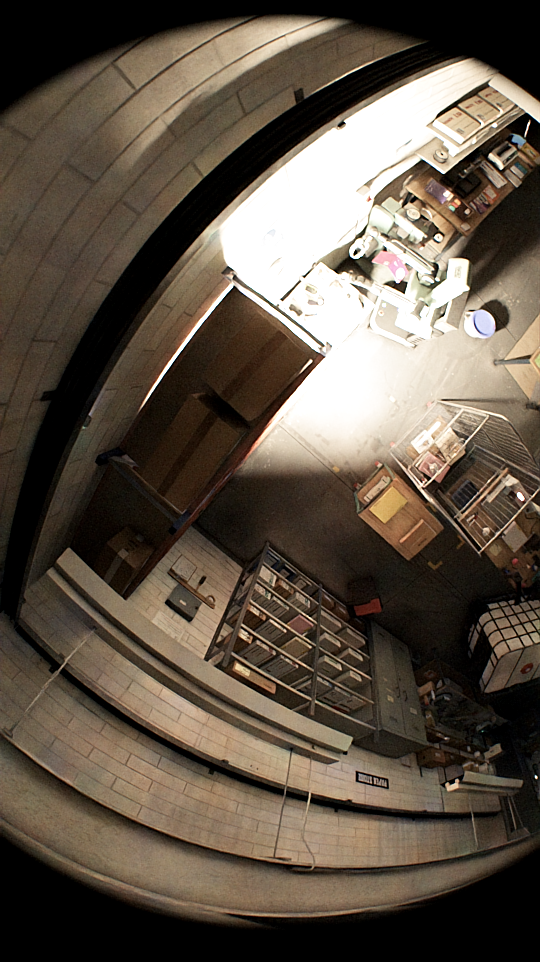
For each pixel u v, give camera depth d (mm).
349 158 1049
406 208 1662
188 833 1020
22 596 1321
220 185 679
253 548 4000
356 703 2654
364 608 3471
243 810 1377
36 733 1025
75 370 910
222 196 674
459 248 2609
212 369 1321
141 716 1647
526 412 3025
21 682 1212
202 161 584
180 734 1712
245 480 3754
